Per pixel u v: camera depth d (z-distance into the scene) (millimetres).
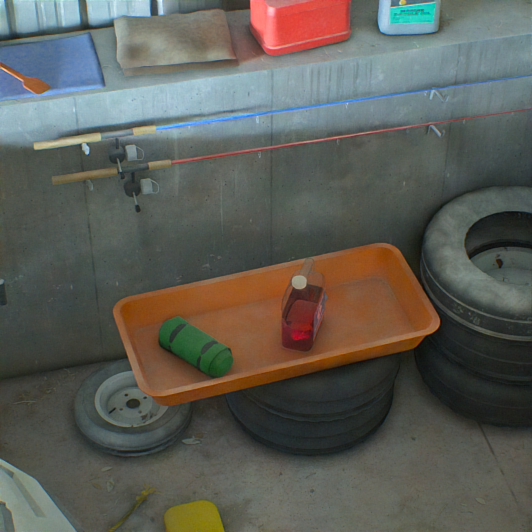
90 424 4524
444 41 4317
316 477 4480
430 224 4533
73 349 4788
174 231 4541
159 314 4473
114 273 4600
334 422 4438
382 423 4603
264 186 4507
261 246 4682
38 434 4614
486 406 4552
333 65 4249
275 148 4350
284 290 4578
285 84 4253
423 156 4590
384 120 4445
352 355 4314
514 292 4265
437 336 4548
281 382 4323
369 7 4465
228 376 4173
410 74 4346
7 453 4552
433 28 4330
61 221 4396
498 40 4343
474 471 4501
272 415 4455
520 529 4328
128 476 4481
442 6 4470
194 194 4457
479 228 4765
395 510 4382
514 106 4542
